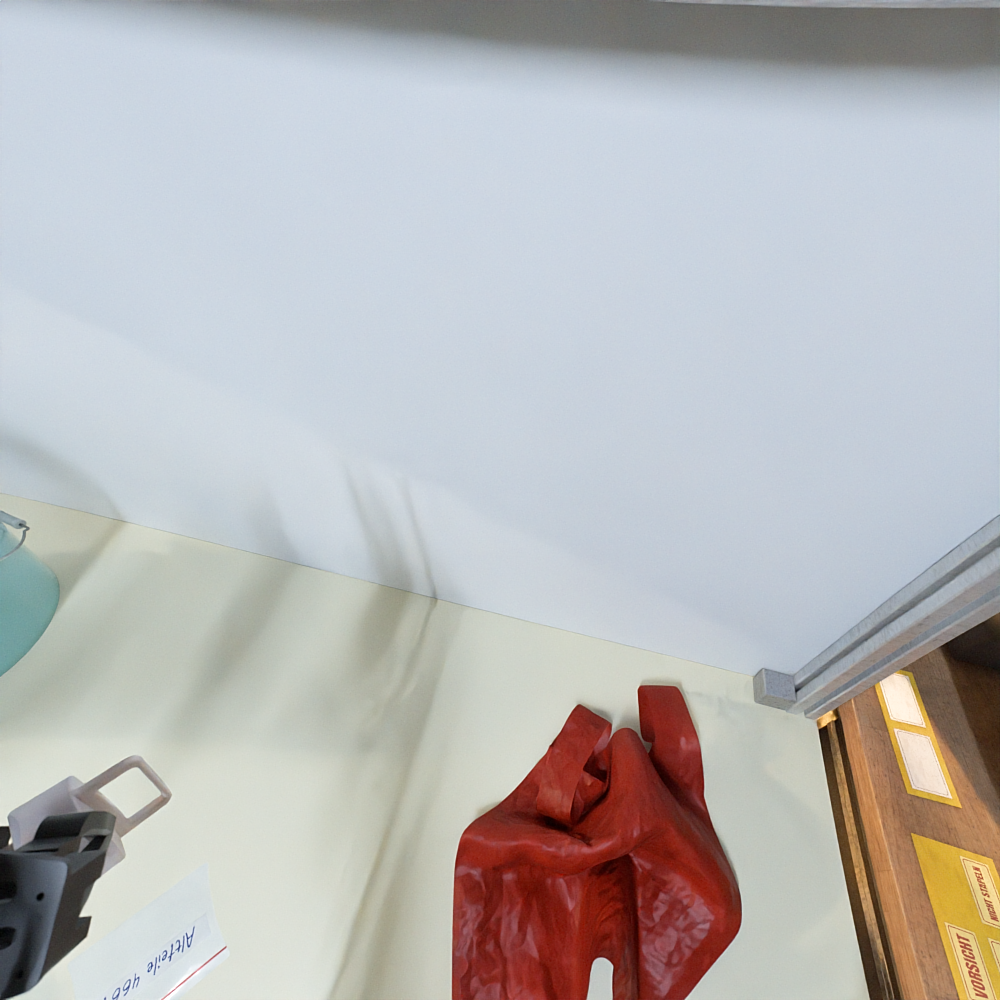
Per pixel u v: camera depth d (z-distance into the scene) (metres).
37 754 0.628
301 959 0.515
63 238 0.451
